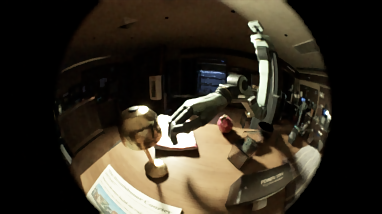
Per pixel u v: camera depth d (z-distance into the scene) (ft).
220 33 6.405
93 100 2.833
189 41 9.894
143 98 8.918
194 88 21.849
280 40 1.759
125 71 17.661
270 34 2.207
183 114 0.703
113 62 7.983
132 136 0.346
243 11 1.496
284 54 3.217
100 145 2.601
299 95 3.908
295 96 4.757
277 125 5.992
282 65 5.038
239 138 1.189
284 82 8.167
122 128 0.335
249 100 0.690
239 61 10.955
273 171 0.243
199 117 0.699
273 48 0.872
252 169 0.574
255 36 0.962
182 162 0.824
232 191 0.334
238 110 10.665
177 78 15.246
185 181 0.578
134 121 0.374
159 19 3.503
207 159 0.870
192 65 18.922
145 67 7.596
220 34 6.661
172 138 0.698
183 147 0.978
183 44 11.211
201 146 1.091
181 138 1.192
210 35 7.409
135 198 0.186
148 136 0.407
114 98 5.283
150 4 1.165
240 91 0.902
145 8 1.389
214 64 11.335
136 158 0.733
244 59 10.499
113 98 5.206
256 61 9.641
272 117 1.529
